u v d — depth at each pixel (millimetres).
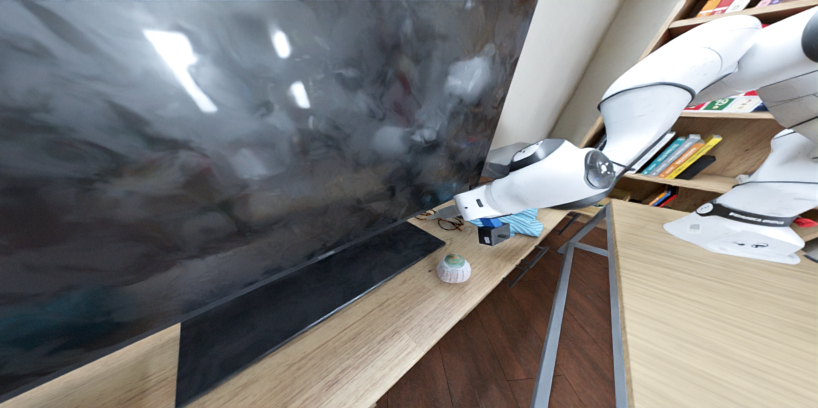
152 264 189
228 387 227
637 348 315
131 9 111
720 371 287
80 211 142
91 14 105
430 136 324
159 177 157
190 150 159
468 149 420
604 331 696
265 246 253
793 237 446
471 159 454
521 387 567
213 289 244
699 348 313
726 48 261
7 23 95
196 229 194
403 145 298
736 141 863
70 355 191
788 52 264
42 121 114
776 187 414
